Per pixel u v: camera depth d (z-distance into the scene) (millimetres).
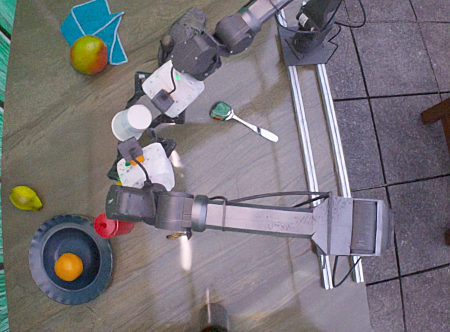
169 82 691
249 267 841
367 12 1913
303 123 930
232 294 820
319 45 983
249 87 969
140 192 544
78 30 975
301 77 986
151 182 579
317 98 971
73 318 778
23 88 933
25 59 958
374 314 1473
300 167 916
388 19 1910
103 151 899
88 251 818
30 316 769
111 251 787
